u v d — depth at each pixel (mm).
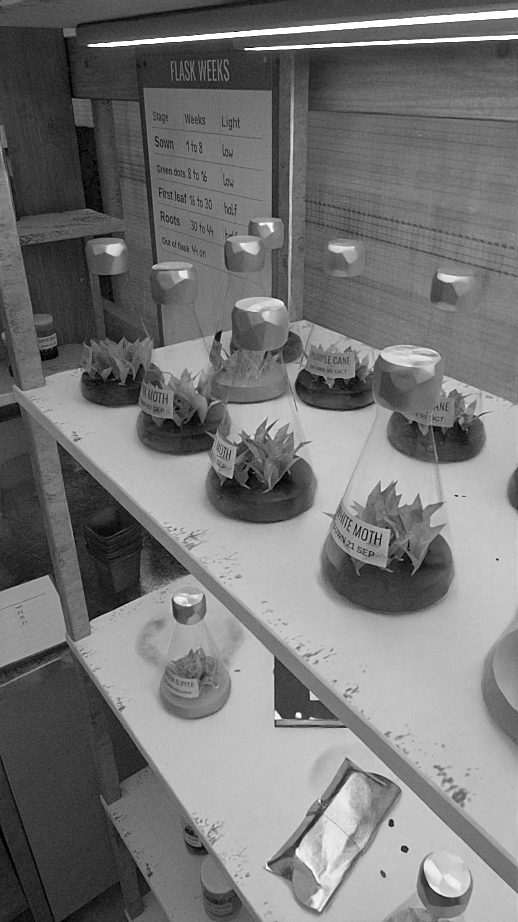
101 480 651
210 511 580
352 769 803
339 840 727
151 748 851
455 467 645
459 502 592
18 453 1669
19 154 1452
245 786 805
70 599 972
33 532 1520
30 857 1408
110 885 1627
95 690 1079
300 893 689
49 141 1479
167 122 1190
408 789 801
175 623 1045
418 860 728
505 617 466
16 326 764
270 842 745
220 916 1040
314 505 588
